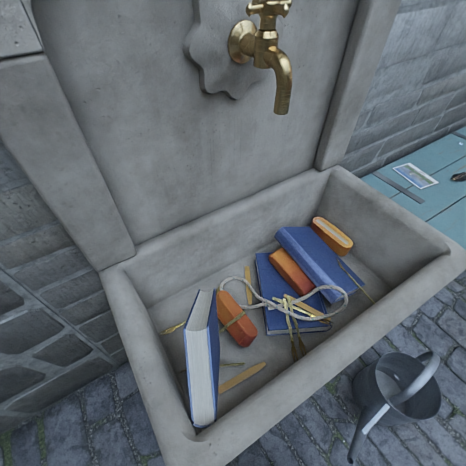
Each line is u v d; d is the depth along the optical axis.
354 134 0.906
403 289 0.522
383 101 0.869
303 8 0.448
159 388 0.413
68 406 1.017
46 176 0.373
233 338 0.677
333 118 0.643
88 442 0.947
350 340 0.456
